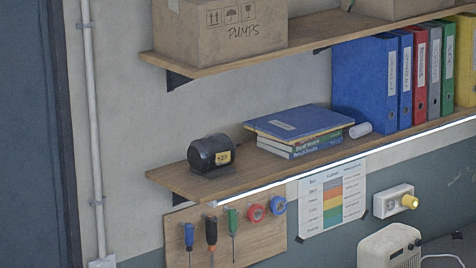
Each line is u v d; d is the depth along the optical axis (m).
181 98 3.058
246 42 2.841
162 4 2.846
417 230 3.476
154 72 2.980
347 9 3.311
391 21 3.172
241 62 2.824
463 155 3.921
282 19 2.900
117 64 2.898
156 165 3.054
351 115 3.351
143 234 3.078
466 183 3.968
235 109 3.193
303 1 3.270
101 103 2.893
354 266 3.678
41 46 2.783
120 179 2.986
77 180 2.898
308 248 3.517
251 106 3.230
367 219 3.667
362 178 3.605
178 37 2.815
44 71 2.800
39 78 2.799
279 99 3.295
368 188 3.637
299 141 3.074
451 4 3.326
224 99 3.158
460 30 3.435
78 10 2.787
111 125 2.929
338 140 3.189
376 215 3.658
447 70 3.364
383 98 3.222
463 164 3.933
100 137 2.915
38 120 2.824
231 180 2.948
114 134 2.941
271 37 2.890
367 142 3.198
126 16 2.883
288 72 3.294
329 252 3.584
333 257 3.602
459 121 3.460
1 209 2.812
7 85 2.746
